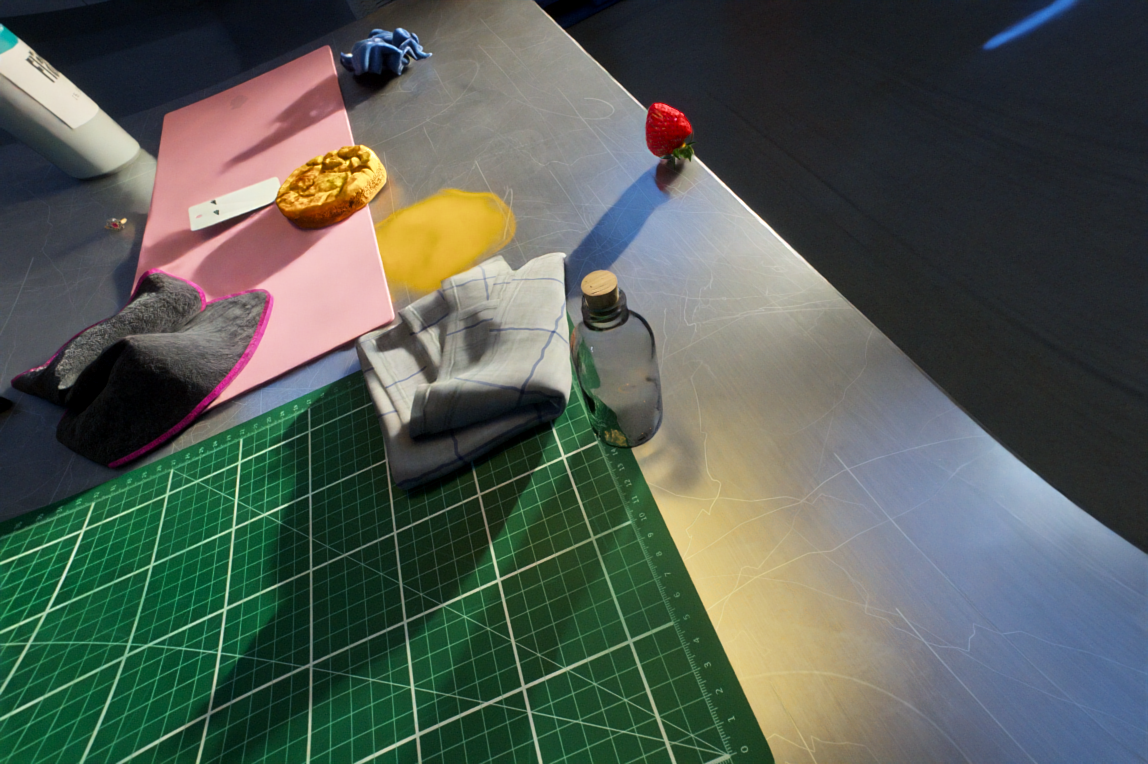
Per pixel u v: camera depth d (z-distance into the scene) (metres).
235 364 0.446
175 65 3.884
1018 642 0.224
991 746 0.211
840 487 0.272
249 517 0.362
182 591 0.344
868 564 0.250
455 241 0.472
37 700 0.331
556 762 0.239
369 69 0.680
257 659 0.305
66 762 0.307
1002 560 0.238
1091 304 1.208
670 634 0.254
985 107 1.604
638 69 2.271
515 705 0.256
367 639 0.293
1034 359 1.171
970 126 1.581
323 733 0.273
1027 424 1.104
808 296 0.340
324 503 0.352
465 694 0.264
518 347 0.348
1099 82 1.535
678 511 0.287
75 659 0.339
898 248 1.419
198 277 0.551
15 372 0.534
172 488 0.397
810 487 0.276
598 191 0.456
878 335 0.312
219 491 0.383
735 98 1.973
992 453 0.262
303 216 0.531
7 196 0.761
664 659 0.249
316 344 0.442
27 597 0.375
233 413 0.428
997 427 1.114
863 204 1.533
